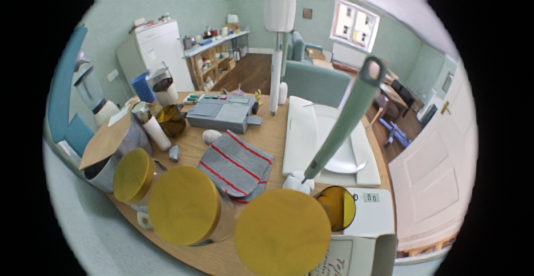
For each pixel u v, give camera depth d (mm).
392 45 1794
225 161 291
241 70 2477
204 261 167
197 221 96
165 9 859
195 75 1629
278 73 292
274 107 376
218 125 354
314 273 120
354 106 70
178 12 1107
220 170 277
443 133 295
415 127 1572
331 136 101
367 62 53
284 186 218
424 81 1458
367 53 2445
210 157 282
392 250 51
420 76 1584
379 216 188
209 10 1727
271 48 3272
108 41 386
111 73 624
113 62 595
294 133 330
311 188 193
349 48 2539
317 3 1862
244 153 307
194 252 176
